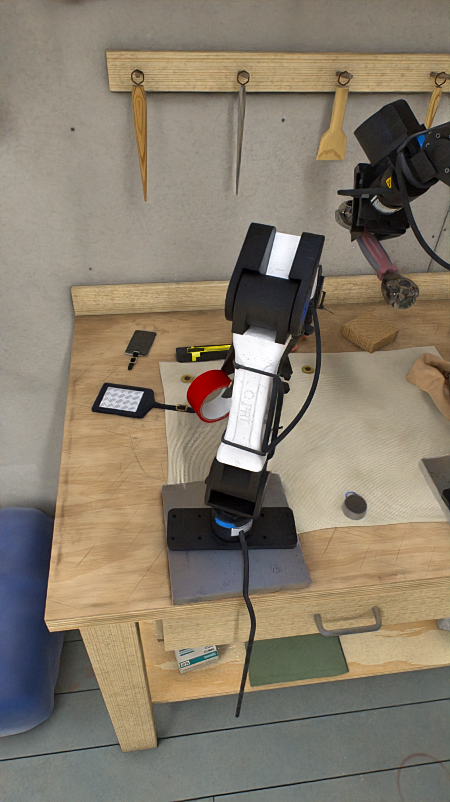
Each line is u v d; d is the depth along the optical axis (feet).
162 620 2.733
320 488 3.060
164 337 4.001
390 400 3.600
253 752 4.571
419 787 4.438
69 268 3.941
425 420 3.478
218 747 4.587
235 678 4.283
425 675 5.066
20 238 3.734
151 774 4.434
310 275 2.017
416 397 3.629
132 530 2.825
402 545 2.820
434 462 3.152
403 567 2.729
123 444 3.243
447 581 2.749
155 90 3.143
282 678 4.276
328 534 2.851
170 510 2.810
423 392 3.668
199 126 3.378
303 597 2.660
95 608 2.519
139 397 3.510
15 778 4.381
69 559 2.694
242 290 2.032
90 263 3.935
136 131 3.145
